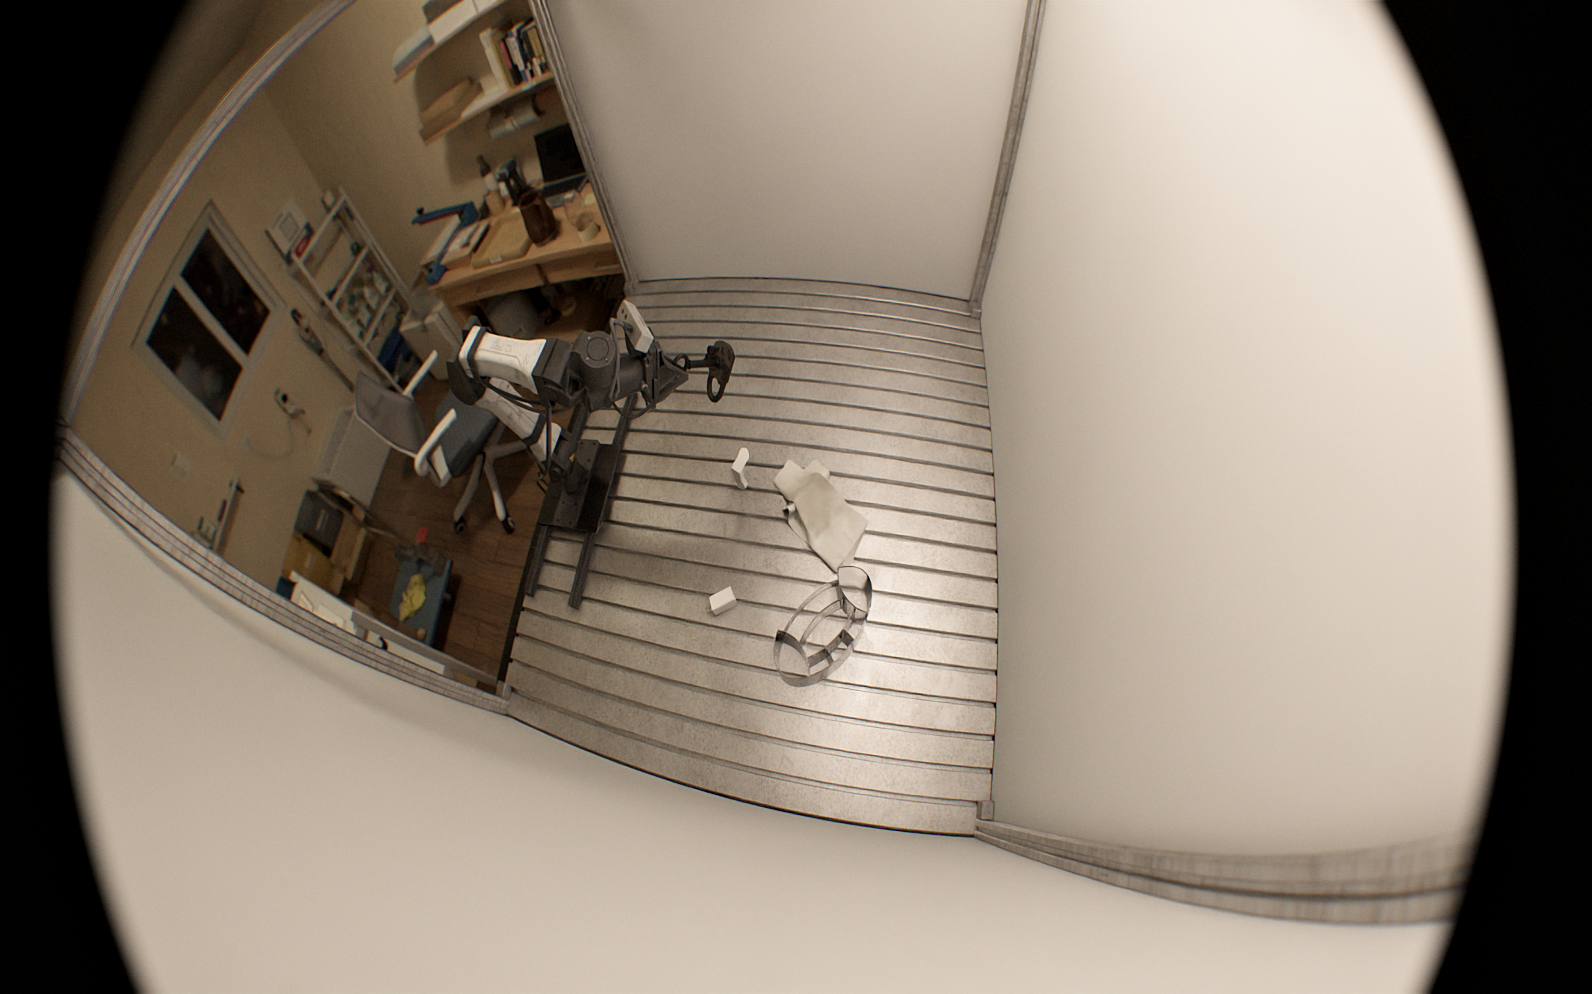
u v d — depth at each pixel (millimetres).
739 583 924
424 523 2081
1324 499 133
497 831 201
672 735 834
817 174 936
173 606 96
